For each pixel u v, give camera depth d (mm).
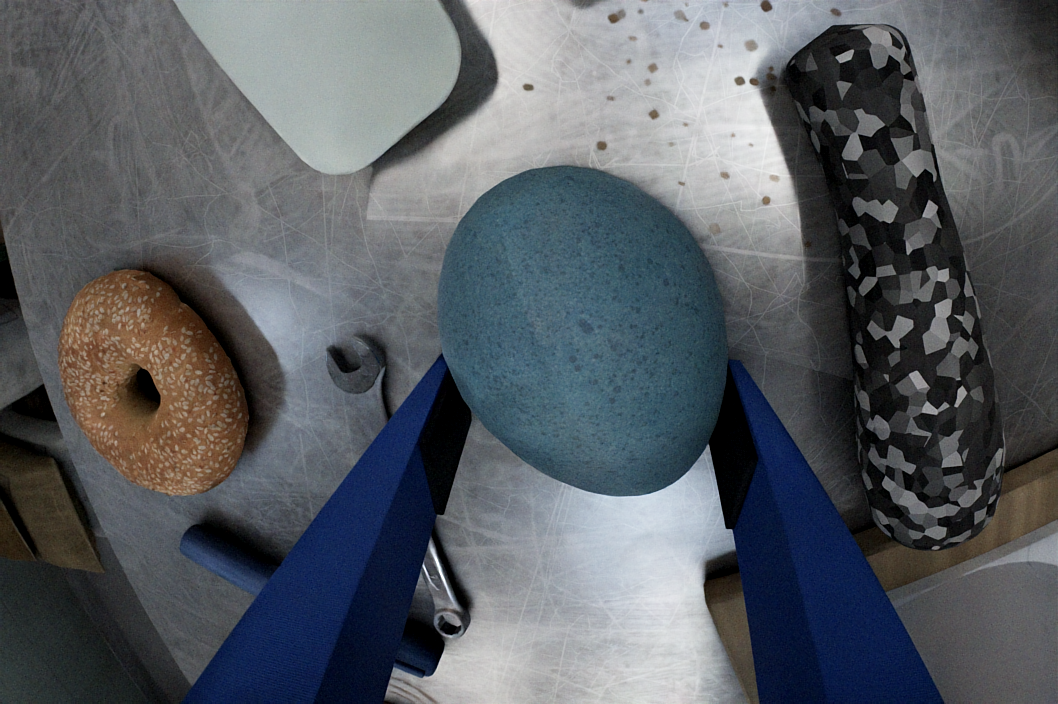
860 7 101
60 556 1238
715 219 129
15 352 1106
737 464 100
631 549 174
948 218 93
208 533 205
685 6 110
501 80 124
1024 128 102
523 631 200
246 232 152
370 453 96
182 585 239
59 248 169
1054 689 89
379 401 162
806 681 59
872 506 126
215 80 134
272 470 189
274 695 56
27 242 171
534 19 117
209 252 157
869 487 124
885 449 113
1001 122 103
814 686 57
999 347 125
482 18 119
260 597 69
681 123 121
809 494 82
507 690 220
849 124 92
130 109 142
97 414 164
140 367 171
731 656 172
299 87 118
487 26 119
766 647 76
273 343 166
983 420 98
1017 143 104
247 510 202
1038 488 126
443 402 110
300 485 189
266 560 213
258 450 186
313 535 79
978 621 121
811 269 129
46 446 1277
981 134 106
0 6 131
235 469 193
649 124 123
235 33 113
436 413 107
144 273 156
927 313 97
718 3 108
